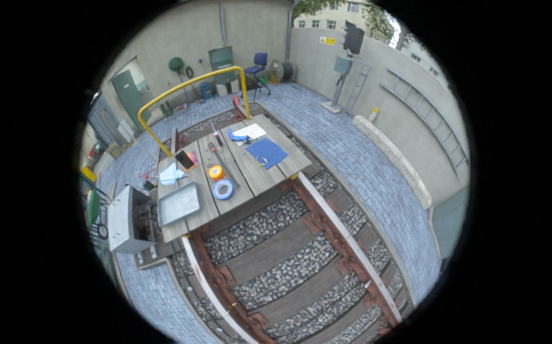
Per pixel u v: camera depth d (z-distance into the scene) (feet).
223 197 1.928
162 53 2.974
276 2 2.884
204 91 7.260
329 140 5.431
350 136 5.768
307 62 7.606
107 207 2.343
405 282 1.294
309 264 2.441
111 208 1.314
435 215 2.348
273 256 2.489
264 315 1.572
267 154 2.596
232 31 4.626
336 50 4.917
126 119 4.140
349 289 1.933
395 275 1.695
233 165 2.425
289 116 6.385
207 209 1.908
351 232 2.815
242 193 2.106
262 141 2.806
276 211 3.281
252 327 1.241
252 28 5.002
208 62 6.022
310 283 2.089
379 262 2.209
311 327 1.310
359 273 1.992
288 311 1.653
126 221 1.337
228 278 2.070
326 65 6.473
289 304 1.778
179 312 1.249
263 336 1.052
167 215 1.738
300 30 5.433
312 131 5.738
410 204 3.540
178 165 2.396
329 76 6.953
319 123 6.198
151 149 5.070
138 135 6.016
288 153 2.631
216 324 1.159
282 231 2.829
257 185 2.200
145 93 6.392
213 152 2.611
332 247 2.652
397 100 3.758
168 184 2.108
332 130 5.899
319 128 5.904
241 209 3.101
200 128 5.106
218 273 2.074
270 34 6.052
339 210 3.118
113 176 3.775
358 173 4.451
